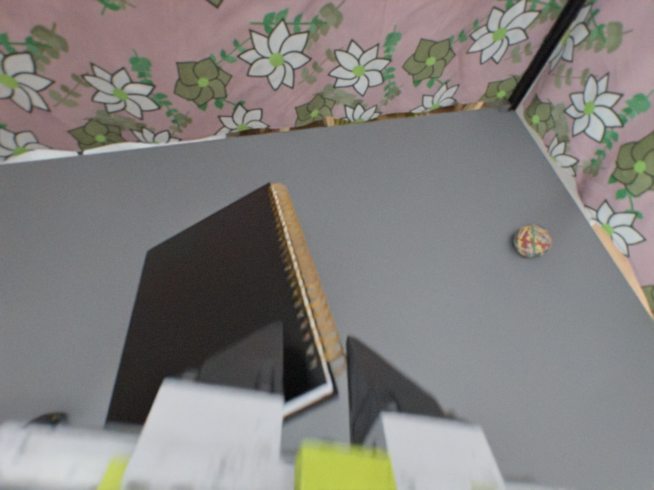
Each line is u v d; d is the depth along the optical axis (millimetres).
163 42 533
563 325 543
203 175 662
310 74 638
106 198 630
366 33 585
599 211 625
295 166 681
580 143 650
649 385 504
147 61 552
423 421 133
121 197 632
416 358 511
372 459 104
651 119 528
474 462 124
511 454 456
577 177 680
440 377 499
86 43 516
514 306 555
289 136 719
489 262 592
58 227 597
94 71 557
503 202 655
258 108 684
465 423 140
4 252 571
